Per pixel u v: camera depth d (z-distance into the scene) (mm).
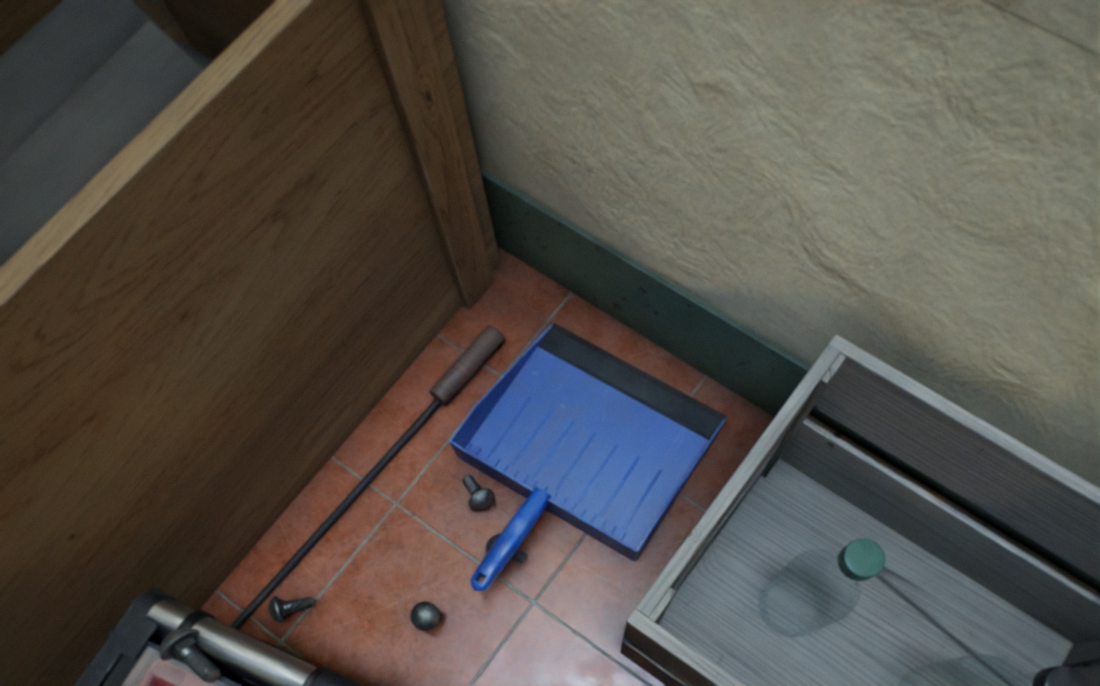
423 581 783
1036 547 712
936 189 460
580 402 825
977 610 746
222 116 467
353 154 579
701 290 708
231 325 579
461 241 760
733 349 750
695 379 831
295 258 594
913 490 680
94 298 468
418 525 798
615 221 700
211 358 582
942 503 676
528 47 576
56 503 540
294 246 585
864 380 585
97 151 681
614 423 818
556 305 860
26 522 527
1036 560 660
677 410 818
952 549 727
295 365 674
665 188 616
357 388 782
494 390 801
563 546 787
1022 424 590
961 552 721
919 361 602
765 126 500
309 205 572
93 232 442
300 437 749
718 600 757
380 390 824
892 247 520
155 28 694
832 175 500
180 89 706
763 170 534
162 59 695
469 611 773
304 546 788
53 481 526
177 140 451
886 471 685
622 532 788
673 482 799
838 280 581
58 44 703
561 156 667
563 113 616
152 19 734
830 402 641
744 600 756
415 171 653
